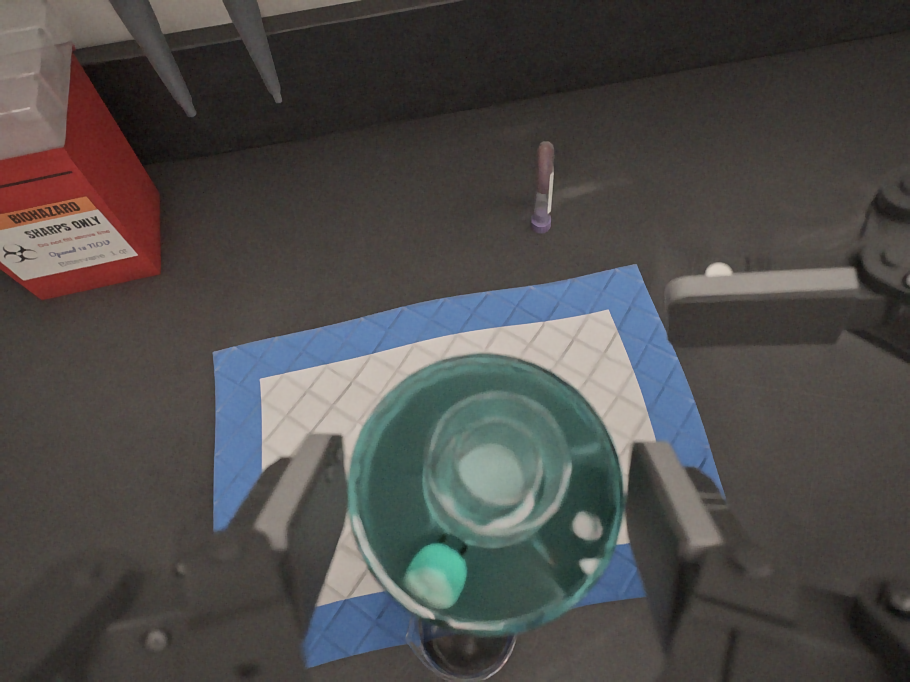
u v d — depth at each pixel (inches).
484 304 18.50
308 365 18.04
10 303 19.83
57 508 16.80
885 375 16.81
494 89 21.56
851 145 20.25
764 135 20.68
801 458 16.01
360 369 17.90
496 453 5.89
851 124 20.62
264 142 21.90
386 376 17.75
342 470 5.62
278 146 21.98
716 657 2.93
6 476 17.30
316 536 4.79
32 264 18.37
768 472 15.91
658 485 4.74
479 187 20.57
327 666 14.67
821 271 5.74
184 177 21.65
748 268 6.10
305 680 2.80
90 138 16.95
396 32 19.22
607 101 21.83
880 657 3.43
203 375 18.24
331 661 14.71
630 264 18.88
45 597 3.58
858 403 16.53
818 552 15.01
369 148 21.65
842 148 20.22
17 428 17.91
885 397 16.55
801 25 21.38
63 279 19.21
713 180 20.03
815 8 20.90
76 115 16.42
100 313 19.43
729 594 3.61
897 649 3.31
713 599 3.56
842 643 3.55
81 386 18.36
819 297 5.65
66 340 19.09
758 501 15.62
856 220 19.00
